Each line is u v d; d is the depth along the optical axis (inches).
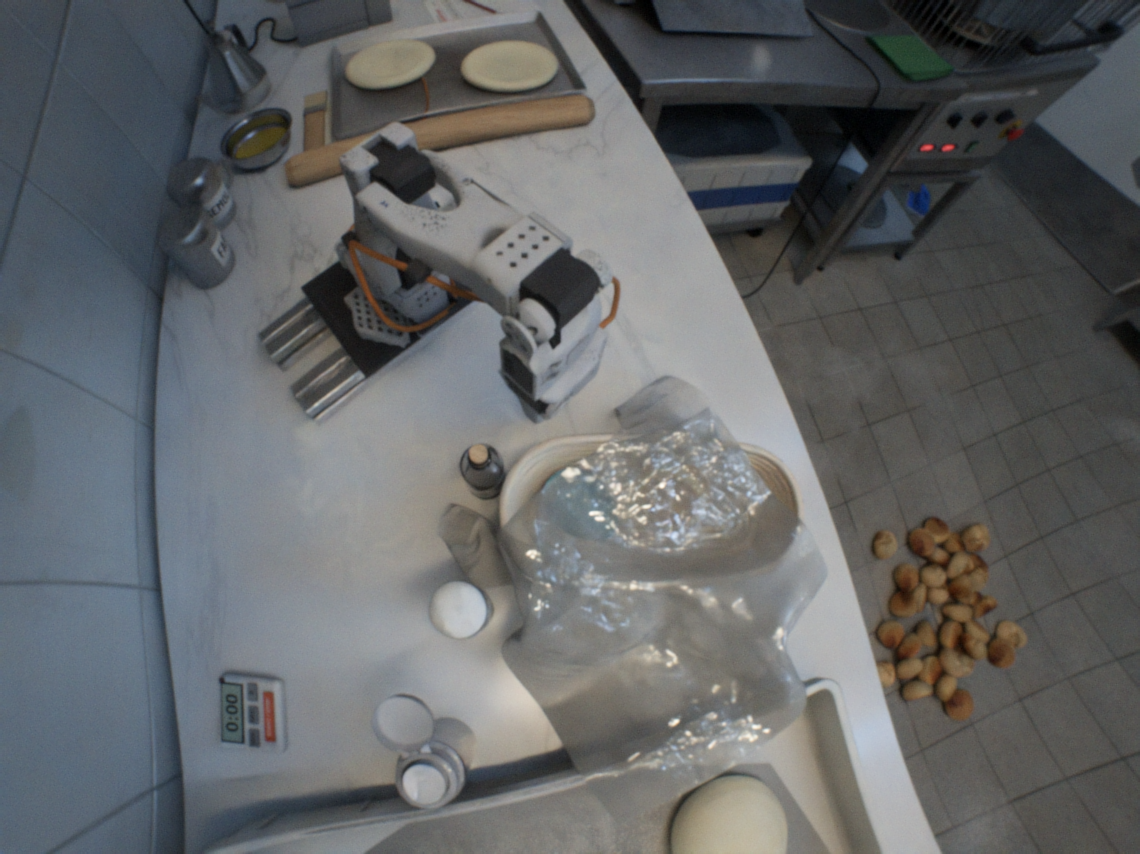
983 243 75.99
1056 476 60.02
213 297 23.54
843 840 15.60
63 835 12.48
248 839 13.27
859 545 55.76
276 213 25.55
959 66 39.15
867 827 14.30
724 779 16.03
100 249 19.23
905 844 16.02
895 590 53.80
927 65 35.16
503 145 27.68
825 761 16.57
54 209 16.80
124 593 16.86
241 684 16.67
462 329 23.30
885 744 17.37
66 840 12.56
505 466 21.19
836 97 34.38
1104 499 59.03
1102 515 58.13
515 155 27.40
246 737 15.97
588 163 27.39
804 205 62.36
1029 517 57.55
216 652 17.72
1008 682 49.73
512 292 10.64
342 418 21.59
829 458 59.56
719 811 14.82
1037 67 39.87
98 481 16.97
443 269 11.61
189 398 21.55
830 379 63.38
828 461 59.36
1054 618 52.68
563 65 30.85
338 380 20.46
